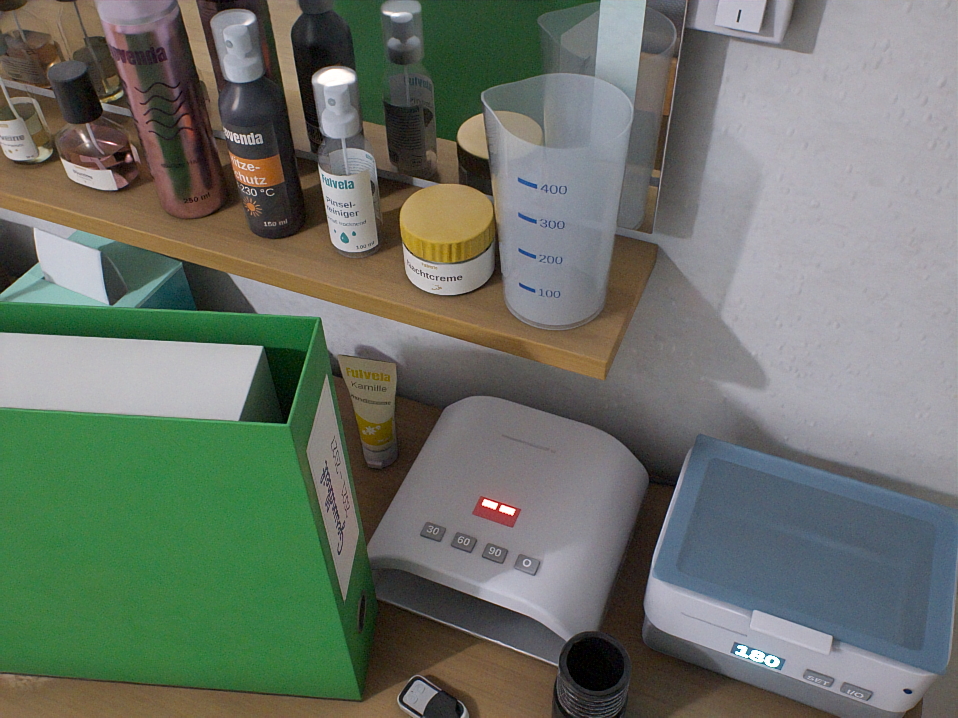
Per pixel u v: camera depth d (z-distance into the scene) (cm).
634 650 71.3
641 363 75.0
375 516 79.8
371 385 76.9
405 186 71.0
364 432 80.0
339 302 64.8
